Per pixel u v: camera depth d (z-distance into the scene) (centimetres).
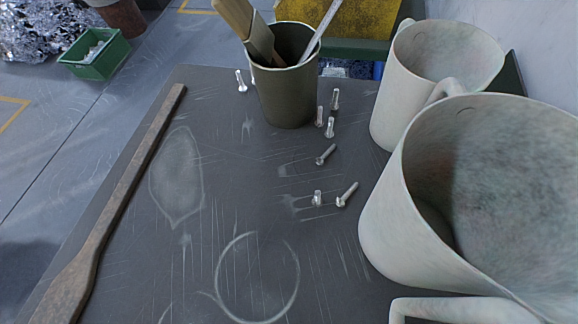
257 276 30.2
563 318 11.4
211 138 41.5
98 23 208.1
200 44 190.0
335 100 39.5
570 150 16.5
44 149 153.3
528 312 8.6
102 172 140.0
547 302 12.7
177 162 39.8
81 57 184.4
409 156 24.1
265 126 41.5
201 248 32.6
